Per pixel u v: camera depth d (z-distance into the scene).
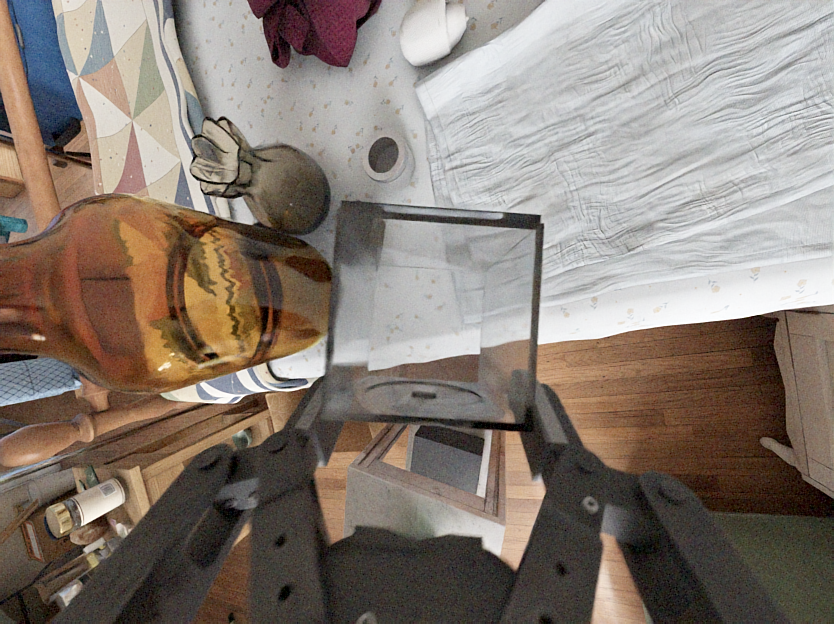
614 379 0.856
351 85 0.422
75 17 0.605
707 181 0.289
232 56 0.492
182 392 0.650
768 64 0.263
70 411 2.259
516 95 0.341
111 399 1.990
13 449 0.501
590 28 0.307
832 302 0.303
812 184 0.262
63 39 0.605
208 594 1.843
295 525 0.056
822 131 0.256
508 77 0.341
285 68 0.459
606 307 0.338
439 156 0.384
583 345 0.875
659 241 0.308
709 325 0.759
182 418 1.702
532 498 0.991
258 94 0.484
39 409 2.486
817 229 0.266
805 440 0.608
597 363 0.867
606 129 0.314
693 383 0.787
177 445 1.757
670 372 0.803
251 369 0.545
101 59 0.598
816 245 0.267
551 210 0.343
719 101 0.278
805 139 0.261
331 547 0.059
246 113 0.497
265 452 0.077
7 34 0.592
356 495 0.569
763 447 0.749
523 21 0.308
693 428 0.800
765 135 0.270
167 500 0.066
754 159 0.274
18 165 2.070
